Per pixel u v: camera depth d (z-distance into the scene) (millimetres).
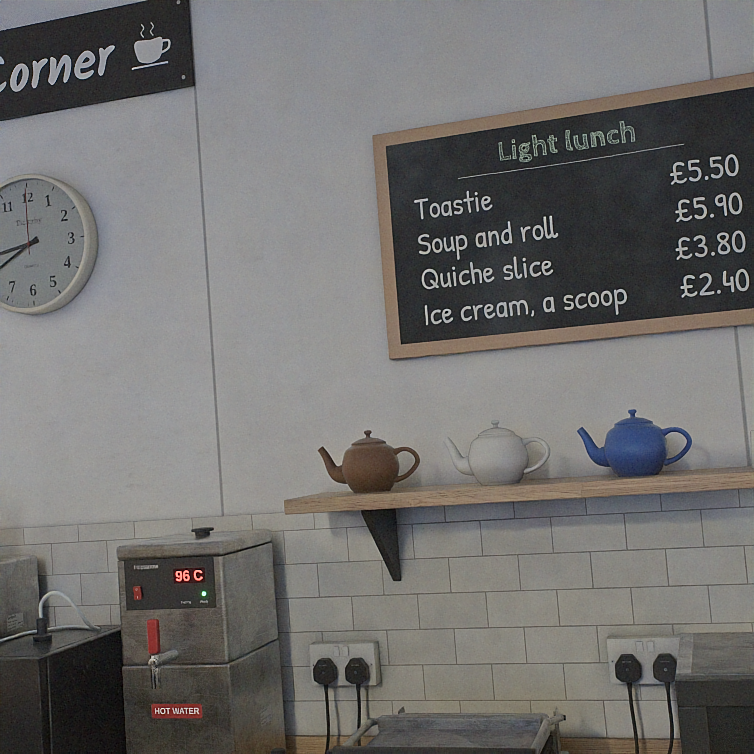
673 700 2147
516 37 2306
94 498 2557
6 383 2642
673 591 2156
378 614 2332
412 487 2290
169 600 2150
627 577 2183
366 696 2332
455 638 2281
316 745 2352
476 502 2043
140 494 2522
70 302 2599
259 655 2246
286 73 2459
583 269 2220
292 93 2453
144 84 2547
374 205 2384
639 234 2190
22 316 2637
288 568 2398
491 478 2105
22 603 2468
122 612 2180
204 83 2519
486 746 1820
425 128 2333
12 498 2623
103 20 2587
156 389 2522
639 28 2231
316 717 2363
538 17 2294
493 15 2323
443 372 2321
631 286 2190
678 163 2174
